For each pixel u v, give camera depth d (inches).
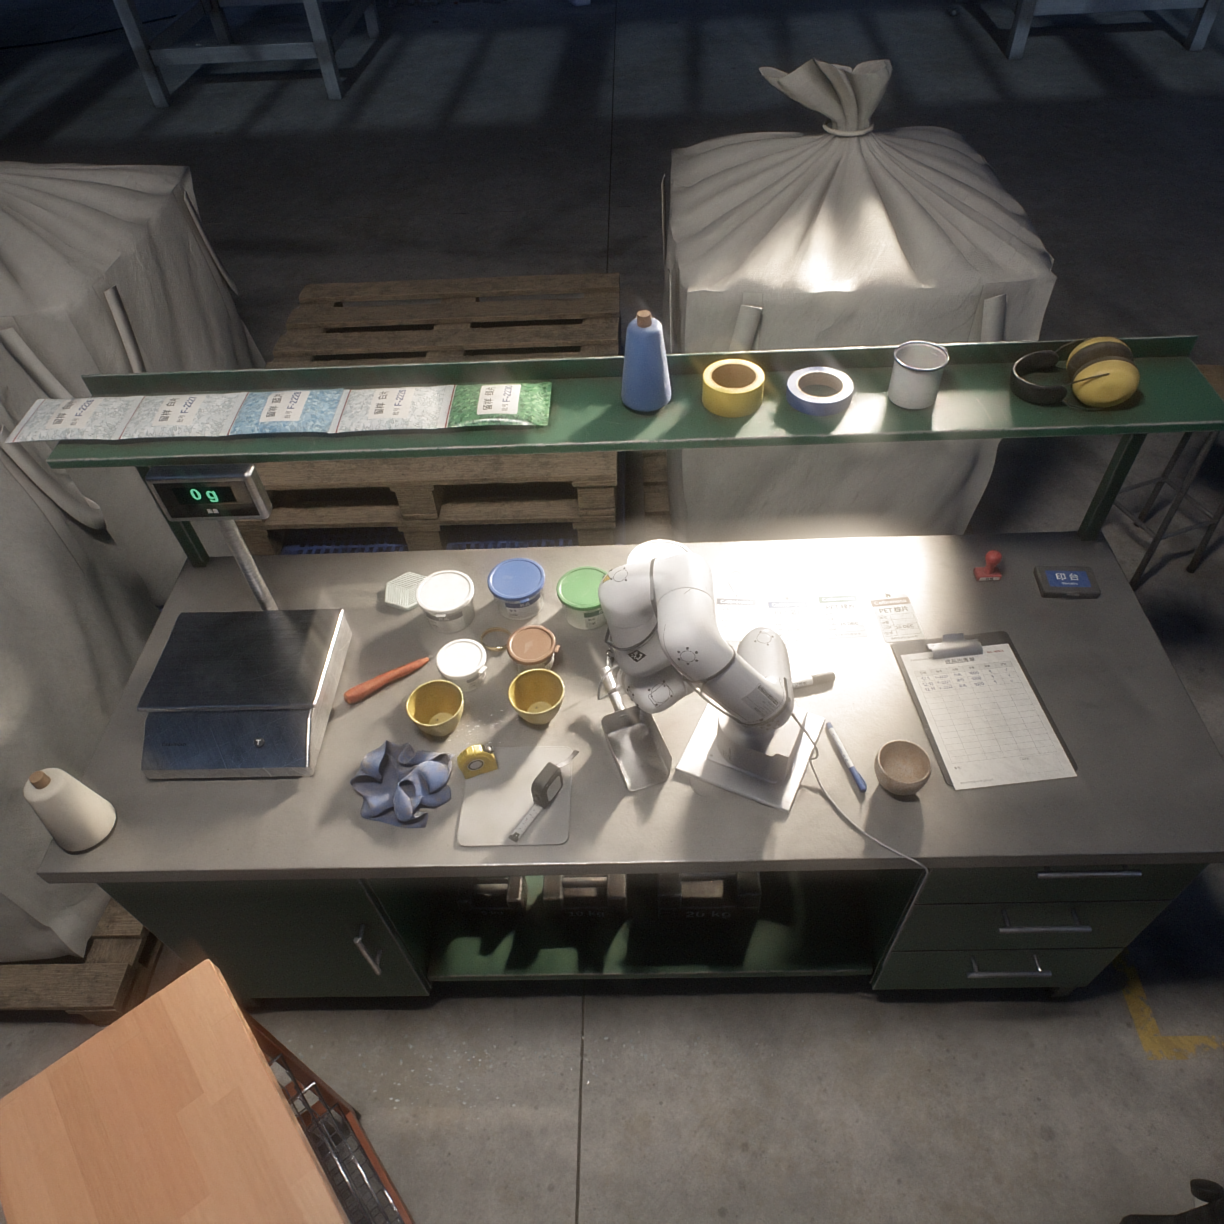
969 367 61.44
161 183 100.31
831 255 81.27
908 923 66.26
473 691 64.97
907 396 57.71
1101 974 81.99
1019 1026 79.24
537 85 253.97
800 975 76.60
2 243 85.06
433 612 66.51
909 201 81.82
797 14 290.22
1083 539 72.73
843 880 81.32
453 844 56.69
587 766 60.24
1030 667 64.41
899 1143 73.49
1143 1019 79.19
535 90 251.19
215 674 61.65
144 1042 49.21
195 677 61.54
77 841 56.23
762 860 55.14
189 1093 47.35
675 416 58.98
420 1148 74.61
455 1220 71.07
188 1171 44.89
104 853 57.22
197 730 59.94
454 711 63.16
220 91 261.64
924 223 80.90
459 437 58.37
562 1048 79.52
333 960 71.87
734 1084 76.98
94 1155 45.54
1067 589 68.44
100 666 82.88
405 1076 78.45
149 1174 44.86
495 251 185.32
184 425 58.90
